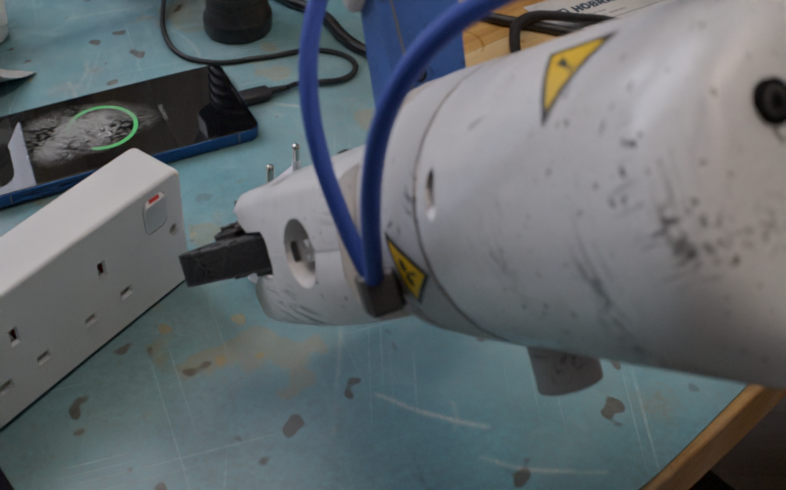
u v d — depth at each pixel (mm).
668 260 157
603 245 170
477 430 432
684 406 447
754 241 151
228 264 342
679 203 153
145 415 428
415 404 442
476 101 223
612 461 419
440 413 439
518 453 422
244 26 643
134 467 408
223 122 573
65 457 409
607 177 166
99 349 455
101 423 424
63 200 426
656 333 171
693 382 457
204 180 548
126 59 635
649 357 185
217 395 439
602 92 172
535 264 194
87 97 585
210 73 610
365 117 598
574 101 180
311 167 316
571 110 180
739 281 152
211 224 522
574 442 426
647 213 158
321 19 242
